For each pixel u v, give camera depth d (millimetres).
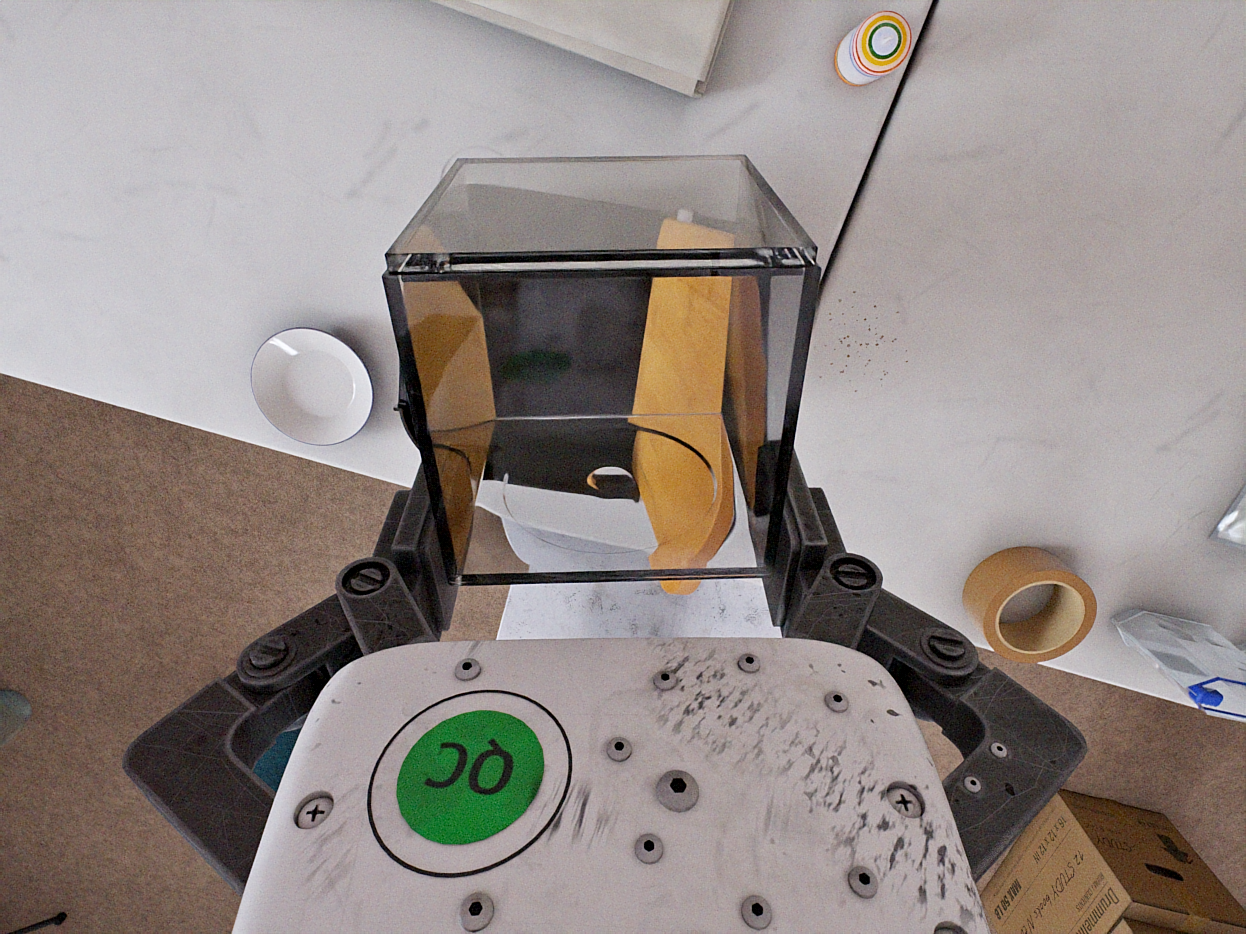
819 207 583
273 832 96
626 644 121
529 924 84
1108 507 673
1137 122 555
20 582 1597
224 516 1525
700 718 108
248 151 577
